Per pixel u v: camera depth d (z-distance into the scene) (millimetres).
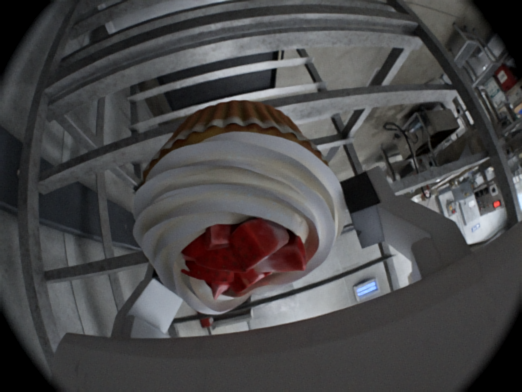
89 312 403
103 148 257
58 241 378
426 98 335
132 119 797
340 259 5316
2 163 220
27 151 225
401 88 304
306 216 62
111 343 63
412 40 361
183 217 61
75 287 386
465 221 5577
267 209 60
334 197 73
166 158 62
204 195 59
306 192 63
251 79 1377
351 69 1758
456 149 2128
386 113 2655
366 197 72
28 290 180
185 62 323
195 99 1401
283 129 69
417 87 308
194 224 60
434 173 270
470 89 294
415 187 283
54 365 63
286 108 286
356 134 3046
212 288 79
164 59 303
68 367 60
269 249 58
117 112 866
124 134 919
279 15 298
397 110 2637
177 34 283
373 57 1643
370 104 322
